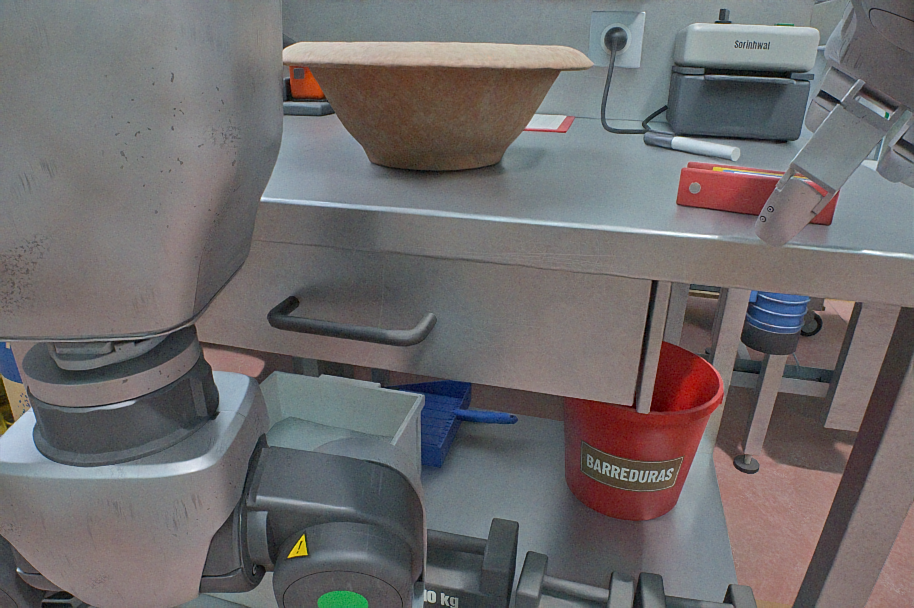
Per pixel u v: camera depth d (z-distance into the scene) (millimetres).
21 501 276
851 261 345
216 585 314
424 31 1035
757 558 1187
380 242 422
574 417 964
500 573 758
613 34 874
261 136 252
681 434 892
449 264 436
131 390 275
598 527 970
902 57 197
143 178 210
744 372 1443
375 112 489
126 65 192
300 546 326
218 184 222
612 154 650
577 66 475
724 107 784
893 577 1133
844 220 404
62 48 187
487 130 506
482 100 477
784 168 597
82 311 233
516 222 390
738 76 742
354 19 1058
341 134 770
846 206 444
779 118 771
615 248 380
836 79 336
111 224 216
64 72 191
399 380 1835
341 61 432
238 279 492
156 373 282
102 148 203
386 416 1061
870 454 438
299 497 330
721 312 1050
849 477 468
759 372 1467
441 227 405
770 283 363
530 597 748
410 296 455
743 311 1027
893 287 344
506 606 782
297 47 477
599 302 418
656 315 411
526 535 952
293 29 1093
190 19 193
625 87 987
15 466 275
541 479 1081
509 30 999
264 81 251
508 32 1001
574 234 383
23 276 224
